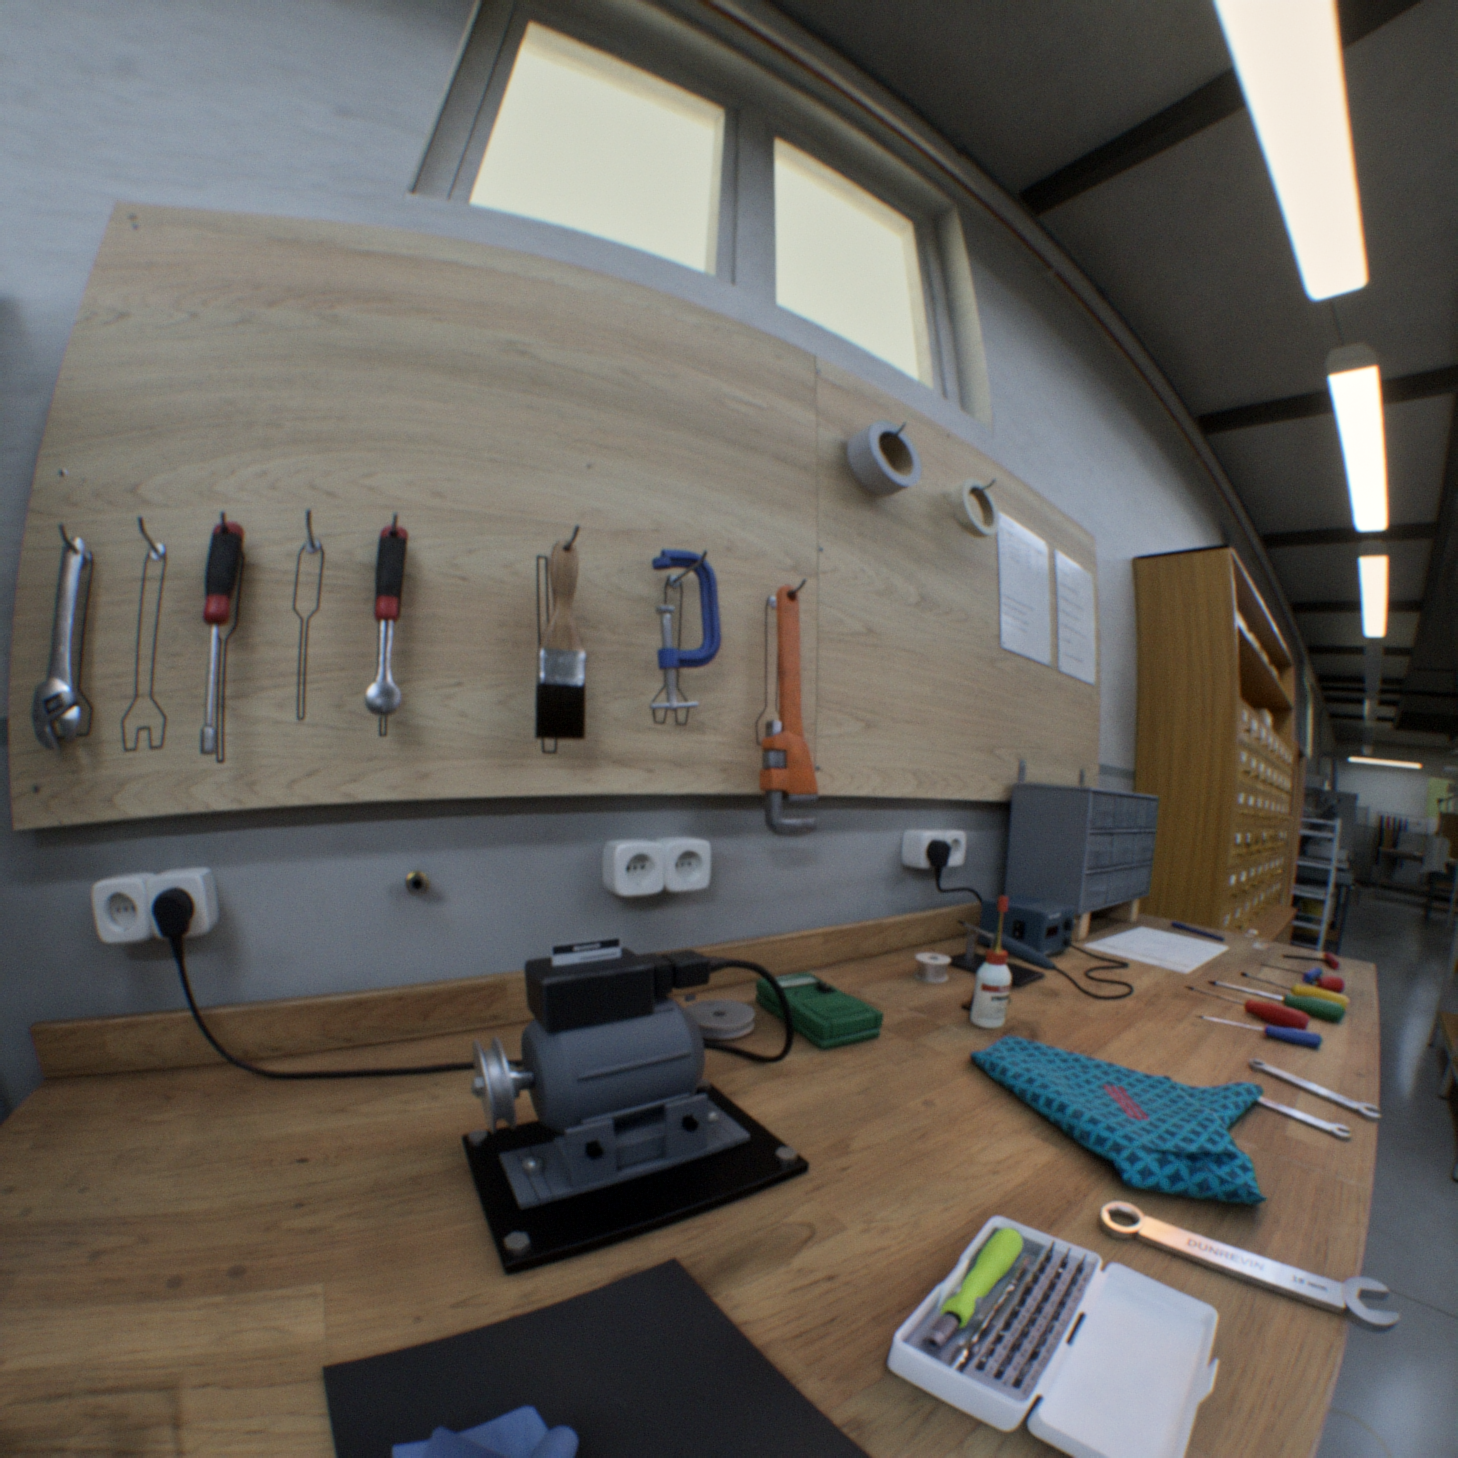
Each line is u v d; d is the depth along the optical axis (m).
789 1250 0.318
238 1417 0.146
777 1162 0.395
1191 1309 0.217
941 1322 0.234
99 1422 0.110
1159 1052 0.553
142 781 0.396
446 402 0.475
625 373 0.570
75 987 0.391
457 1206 0.335
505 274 0.454
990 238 0.934
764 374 0.667
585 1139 0.346
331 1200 0.316
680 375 0.606
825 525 0.769
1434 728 6.103
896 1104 0.490
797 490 0.733
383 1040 0.558
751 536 0.709
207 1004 0.483
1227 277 1.018
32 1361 0.116
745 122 0.611
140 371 0.279
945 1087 0.516
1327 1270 0.213
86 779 0.359
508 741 0.598
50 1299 0.152
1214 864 1.368
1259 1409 0.148
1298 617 4.035
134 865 0.423
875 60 0.614
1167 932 1.095
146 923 0.407
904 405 0.814
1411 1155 1.191
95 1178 0.255
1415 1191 1.027
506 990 0.628
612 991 0.380
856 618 0.826
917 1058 0.578
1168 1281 0.250
